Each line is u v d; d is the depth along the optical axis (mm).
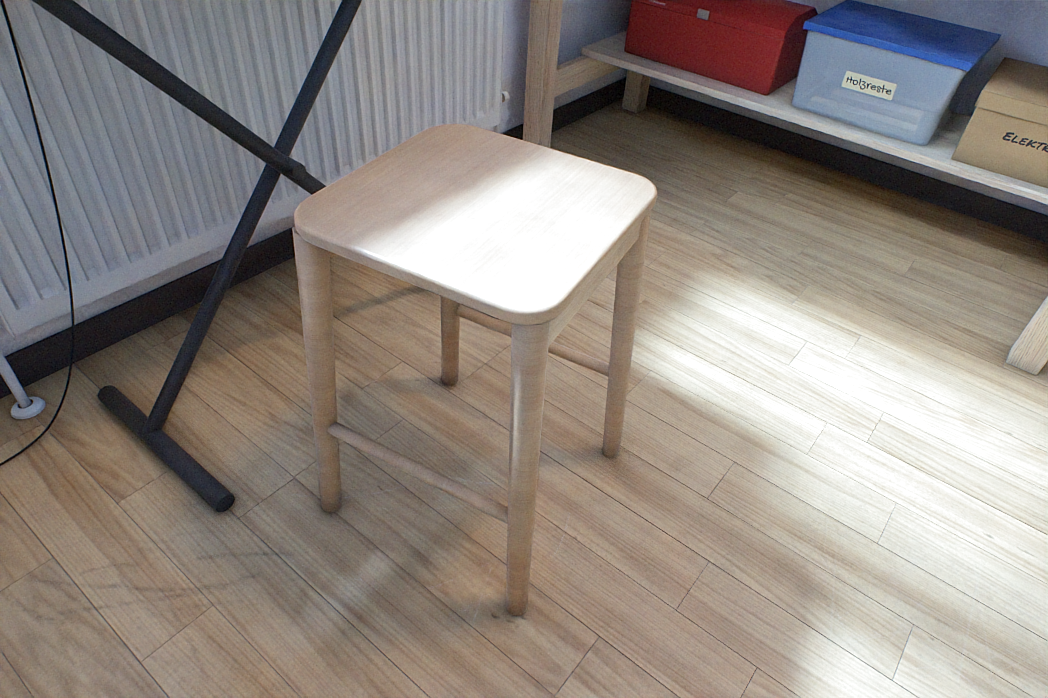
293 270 1433
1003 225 1769
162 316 1286
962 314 1469
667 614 910
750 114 2054
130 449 1057
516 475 734
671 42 1764
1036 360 1316
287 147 1010
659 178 1855
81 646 830
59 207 985
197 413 1121
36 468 1020
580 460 1098
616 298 896
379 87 1347
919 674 871
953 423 1216
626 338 931
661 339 1340
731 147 2035
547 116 1803
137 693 794
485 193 753
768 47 1622
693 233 1650
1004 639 914
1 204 926
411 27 1333
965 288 1546
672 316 1398
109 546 932
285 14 1117
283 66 1164
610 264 754
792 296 1478
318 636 858
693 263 1551
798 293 1488
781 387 1258
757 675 856
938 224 1762
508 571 846
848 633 906
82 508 973
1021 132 1370
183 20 1001
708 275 1518
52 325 1144
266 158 957
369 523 985
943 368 1329
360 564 936
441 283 626
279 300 1355
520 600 872
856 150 1916
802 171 1944
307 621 871
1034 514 1075
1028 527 1055
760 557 985
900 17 1587
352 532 972
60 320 1151
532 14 1645
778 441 1157
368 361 1240
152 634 846
